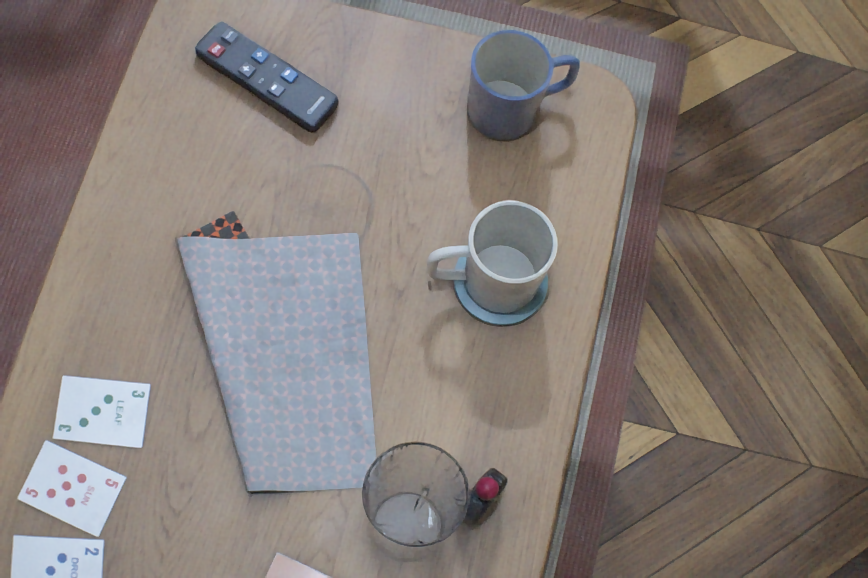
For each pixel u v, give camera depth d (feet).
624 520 5.145
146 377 3.820
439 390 3.841
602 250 4.032
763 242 5.640
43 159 5.642
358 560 3.639
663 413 5.324
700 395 5.358
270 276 3.950
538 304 3.929
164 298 3.917
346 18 4.322
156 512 3.667
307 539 3.657
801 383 5.394
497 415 3.818
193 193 4.053
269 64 4.172
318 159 4.114
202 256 3.918
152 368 3.831
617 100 4.242
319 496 3.706
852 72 6.014
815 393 5.378
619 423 5.290
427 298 3.949
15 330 5.333
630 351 5.405
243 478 3.717
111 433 3.743
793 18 6.117
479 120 4.092
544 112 4.212
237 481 3.712
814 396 5.373
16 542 3.605
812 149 5.835
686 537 5.124
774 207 5.709
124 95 4.180
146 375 3.822
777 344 5.458
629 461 5.240
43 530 3.630
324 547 3.650
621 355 5.394
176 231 4.002
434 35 4.309
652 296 5.521
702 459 5.252
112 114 4.152
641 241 5.598
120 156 4.094
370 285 3.958
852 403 5.367
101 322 3.879
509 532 3.686
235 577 3.606
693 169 5.764
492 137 4.147
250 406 3.746
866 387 5.400
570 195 4.100
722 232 5.650
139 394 3.792
